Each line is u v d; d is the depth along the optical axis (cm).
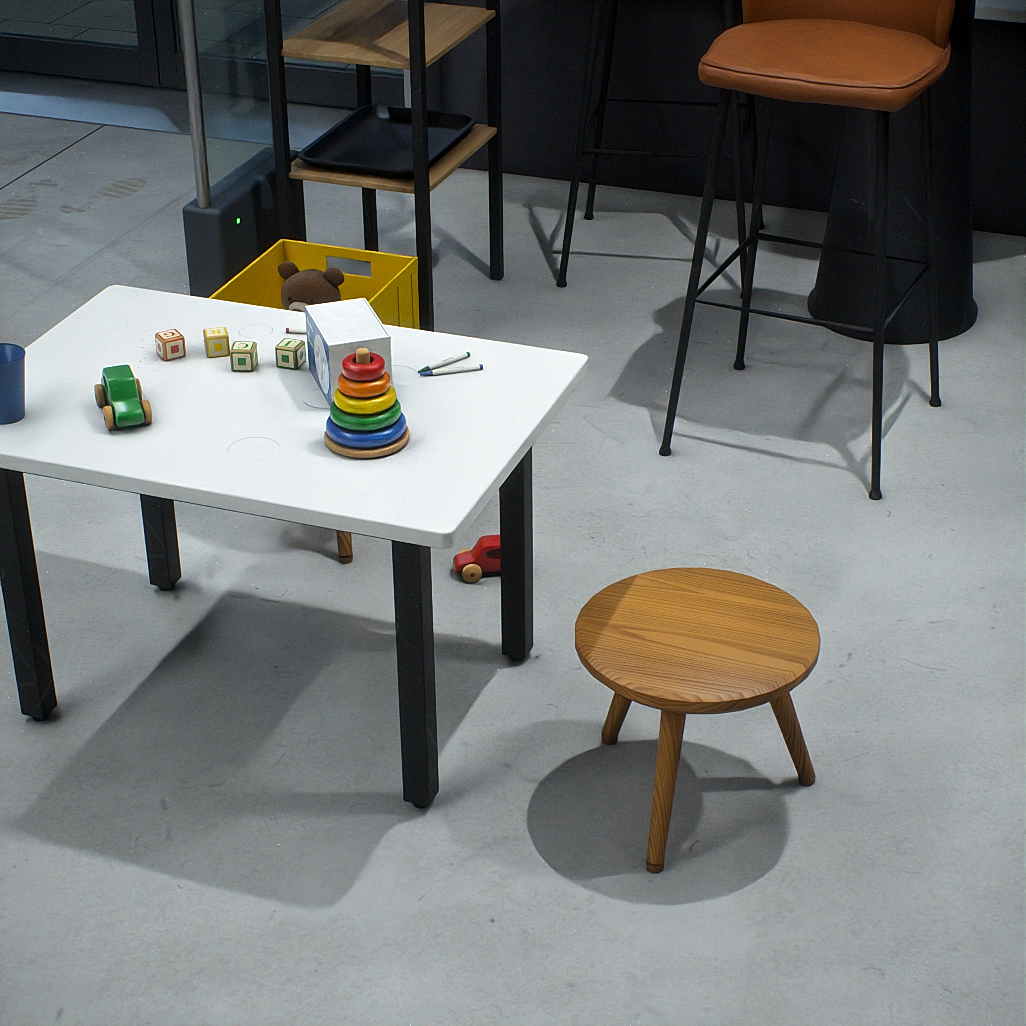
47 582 338.6
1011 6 440.4
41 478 370.0
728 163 482.5
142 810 285.4
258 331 305.0
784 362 409.0
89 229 475.2
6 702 308.6
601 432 383.4
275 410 282.2
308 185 498.7
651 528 352.1
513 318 428.9
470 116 427.8
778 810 283.9
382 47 395.2
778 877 271.5
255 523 355.0
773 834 279.3
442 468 267.0
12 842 279.5
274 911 266.6
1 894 270.0
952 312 417.4
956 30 392.1
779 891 269.0
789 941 260.5
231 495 261.6
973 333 420.1
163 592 335.5
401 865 274.4
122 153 520.2
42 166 512.5
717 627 273.5
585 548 346.4
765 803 285.3
